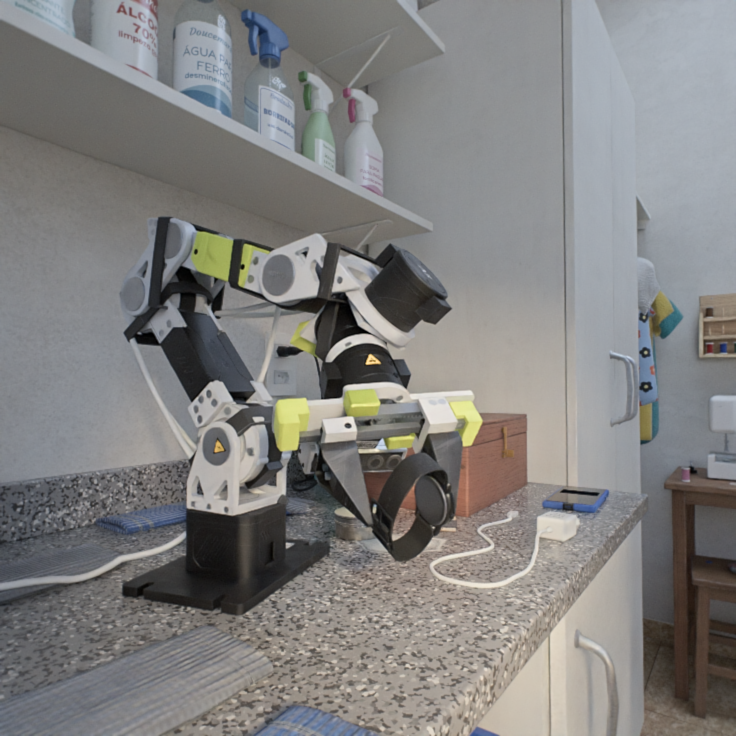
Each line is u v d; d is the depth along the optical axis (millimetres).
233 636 397
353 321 458
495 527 703
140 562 565
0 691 326
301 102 1118
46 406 702
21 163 682
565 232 1021
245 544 492
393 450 458
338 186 866
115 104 613
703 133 2221
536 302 1049
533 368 1050
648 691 1892
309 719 277
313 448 430
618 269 1356
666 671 2024
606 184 1254
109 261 774
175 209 866
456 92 1160
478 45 1132
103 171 769
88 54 534
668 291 2284
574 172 1017
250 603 444
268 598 468
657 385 2190
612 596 809
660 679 1969
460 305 1144
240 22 985
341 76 1194
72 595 476
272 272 470
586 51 1113
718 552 2160
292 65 1097
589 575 575
